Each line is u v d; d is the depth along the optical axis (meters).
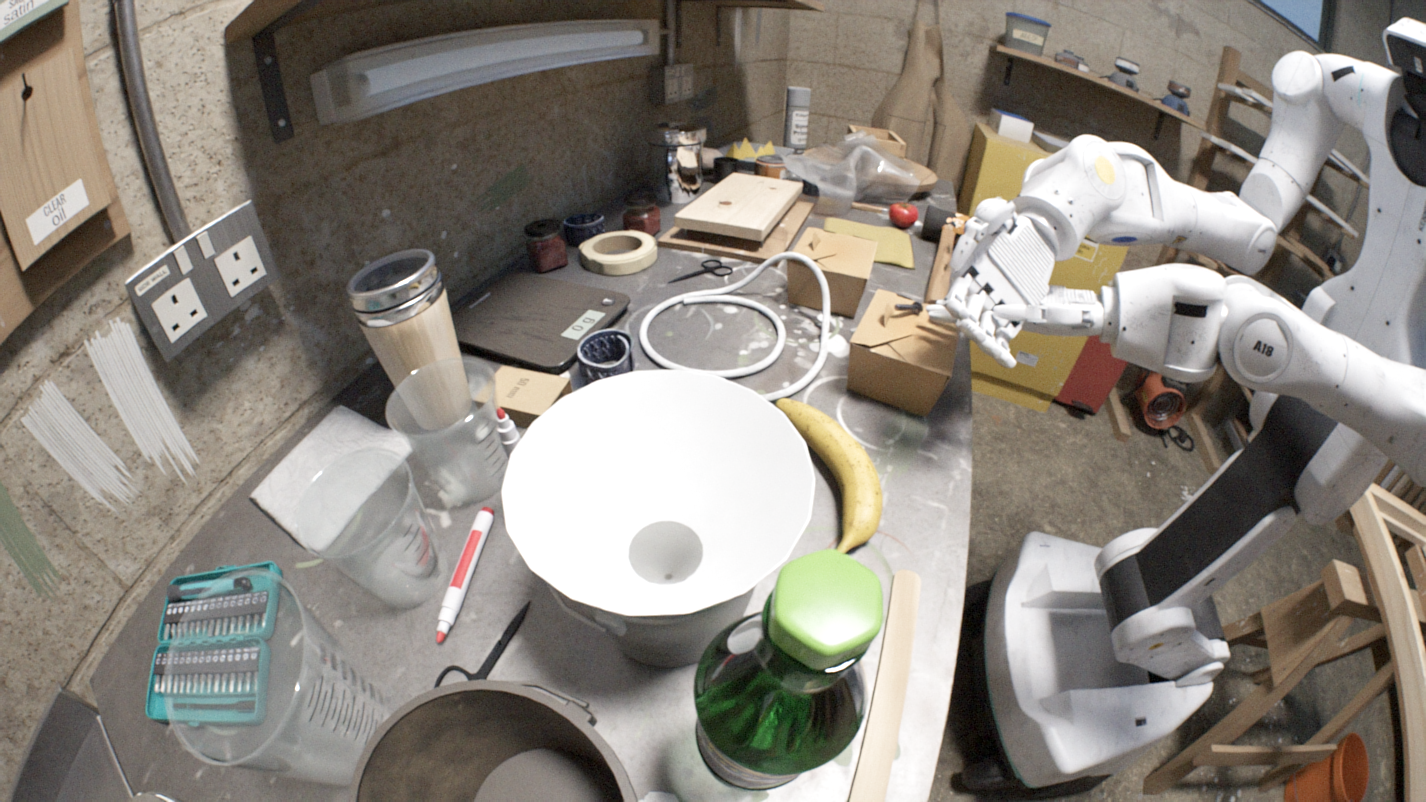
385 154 0.458
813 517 0.393
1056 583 0.841
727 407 0.290
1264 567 1.116
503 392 0.465
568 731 0.207
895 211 0.849
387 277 0.391
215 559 0.316
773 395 0.489
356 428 0.451
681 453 0.303
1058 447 1.646
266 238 0.355
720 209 0.757
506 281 0.651
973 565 1.294
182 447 0.310
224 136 0.268
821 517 0.393
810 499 0.226
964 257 0.346
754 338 0.578
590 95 0.765
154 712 0.188
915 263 0.757
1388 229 0.148
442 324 0.398
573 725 0.182
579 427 0.282
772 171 0.932
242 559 0.323
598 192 0.898
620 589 0.232
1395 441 0.145
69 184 0.126
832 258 0.606
